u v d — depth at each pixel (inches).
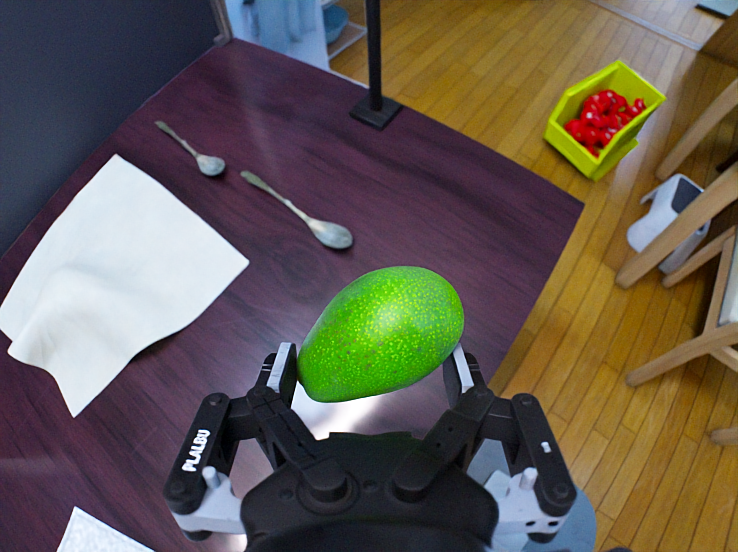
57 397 18.00
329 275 20.08
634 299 47.75
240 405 6.60
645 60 67.72
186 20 24.75
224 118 24.86
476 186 21.74
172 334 19.23
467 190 21.66
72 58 19.39
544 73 65.23
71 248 21.63
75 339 18.08
